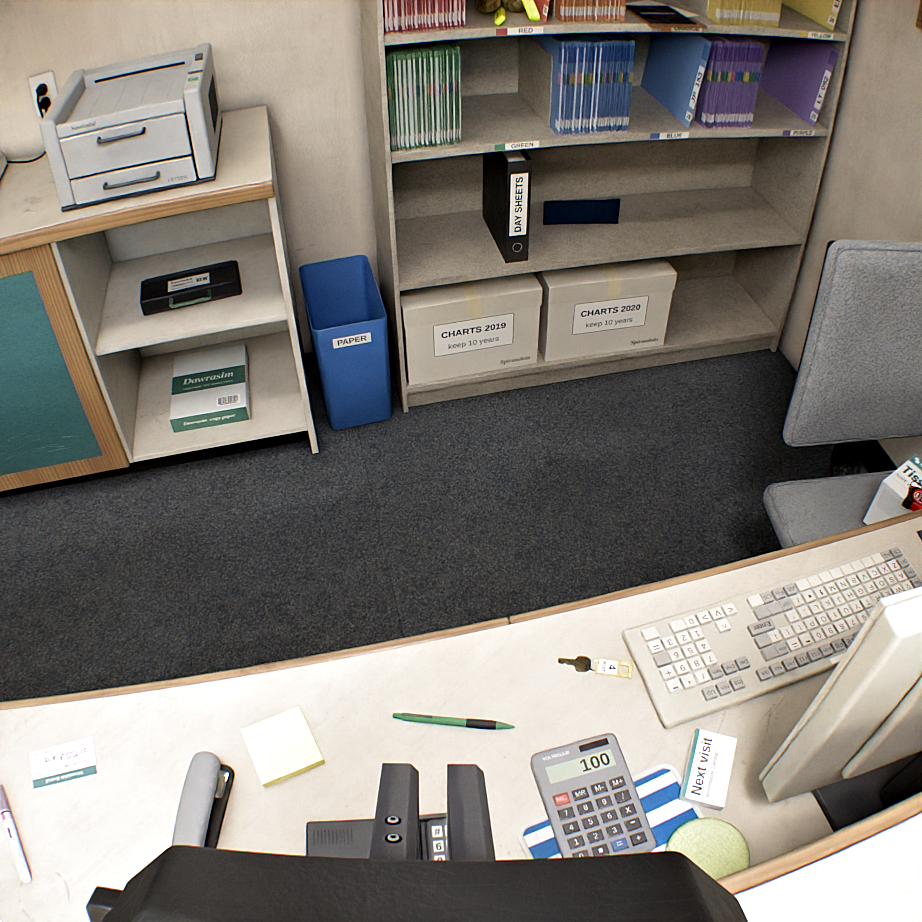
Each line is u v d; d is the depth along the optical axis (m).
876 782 0.810
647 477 2.180
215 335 2.405
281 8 1.787
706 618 0.976
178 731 0.884
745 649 0.949
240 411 2.151
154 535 2.032
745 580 1.041
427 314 2.146
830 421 1.440
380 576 1.953
